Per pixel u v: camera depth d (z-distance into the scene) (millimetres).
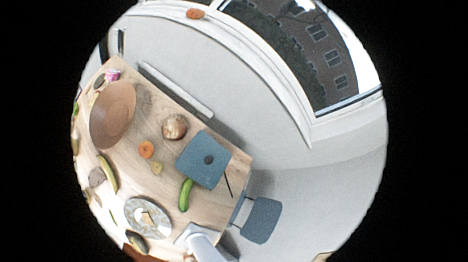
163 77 458
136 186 199
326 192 413
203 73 407
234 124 656
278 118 460
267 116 483
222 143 450
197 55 328
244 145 848
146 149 234
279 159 812
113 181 124
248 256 400
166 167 292
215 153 321
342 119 303
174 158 318
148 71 400
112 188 108
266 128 560
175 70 431
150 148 244
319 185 514
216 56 315
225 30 260
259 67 275
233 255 485
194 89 519
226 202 378
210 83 447
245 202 1067
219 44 266
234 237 730
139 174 222
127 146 216
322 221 260
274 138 603
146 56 356
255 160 1043
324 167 564
